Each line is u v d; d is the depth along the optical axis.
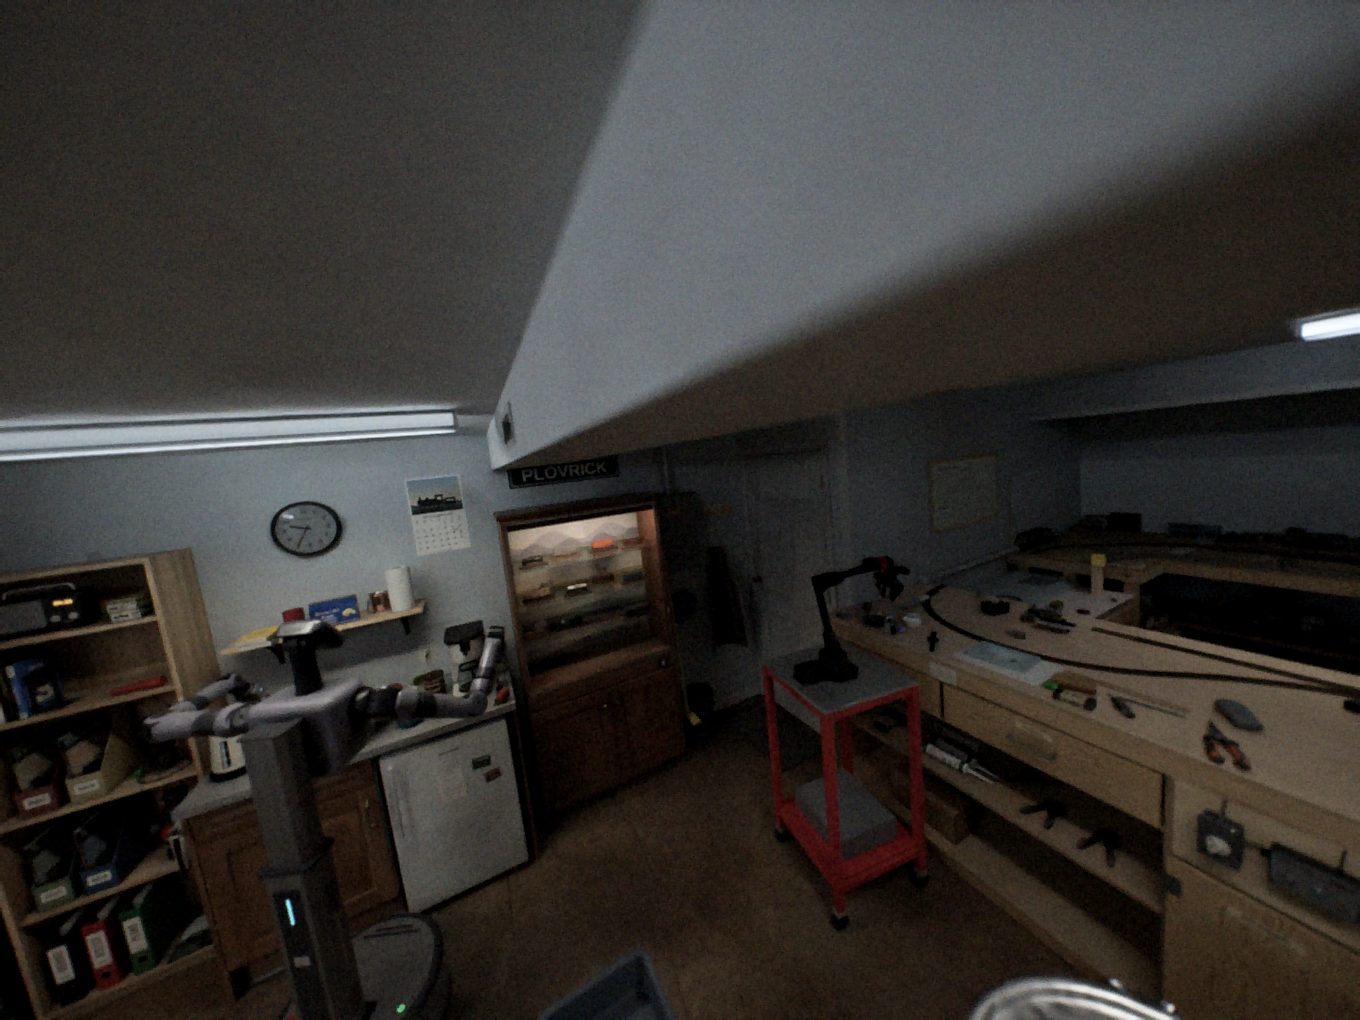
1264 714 1.296
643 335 0.316
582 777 2.493
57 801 1.674
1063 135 0.096
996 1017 0.846
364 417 1.410
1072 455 3.578
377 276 0.528
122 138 0.298
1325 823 0.990
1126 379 2.762
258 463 2.077
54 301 0.505
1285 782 1.062
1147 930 1.541
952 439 2.850
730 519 3.304
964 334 0.221
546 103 0.307
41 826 1.768
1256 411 2.816
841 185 0.149
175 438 1.222
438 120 0.311
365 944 1.651
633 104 0.278
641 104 0.268
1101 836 1.523
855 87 0.139
